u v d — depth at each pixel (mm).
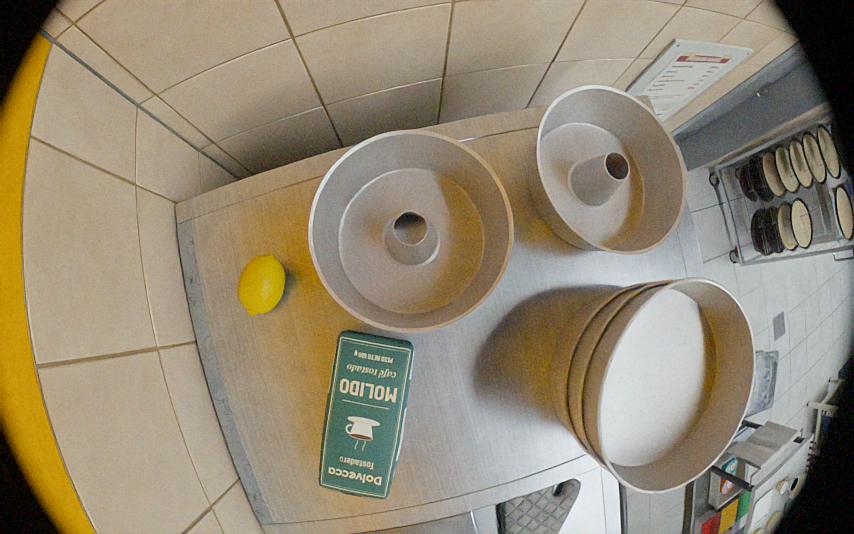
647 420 376
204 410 450
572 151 490
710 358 381
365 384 413
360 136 780
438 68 588
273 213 483
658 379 380
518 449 461
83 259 285
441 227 481
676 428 375
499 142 491
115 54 300
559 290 477
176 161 523
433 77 614
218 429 468
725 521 1732
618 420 376
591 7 457
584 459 459
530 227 483
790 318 2182
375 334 472
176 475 336
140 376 339
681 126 1139
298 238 480
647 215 469
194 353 471
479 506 455
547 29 514
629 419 376
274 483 455
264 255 441
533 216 484
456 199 484
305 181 488
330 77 536
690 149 2156
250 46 404
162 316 416
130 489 253
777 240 1825
